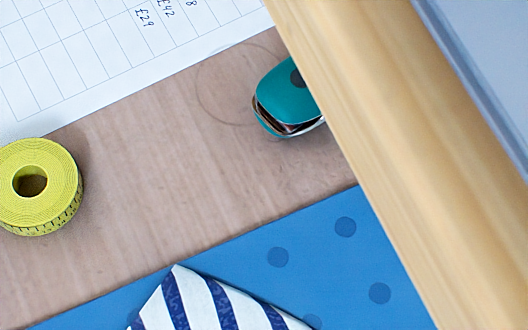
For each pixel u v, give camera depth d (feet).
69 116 2.104
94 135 2.088
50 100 2.119
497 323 0.393
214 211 2.020
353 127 0.462
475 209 0.410
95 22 2.194
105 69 2.148
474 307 0.401
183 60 2.156
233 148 2.075
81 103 2.116
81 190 2.020
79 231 2.005
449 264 0.409
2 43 2.174
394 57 0.438
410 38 0.442
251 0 2.215
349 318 1.916
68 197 1.977
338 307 1.924
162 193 2.036
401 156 0.422
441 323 0.454
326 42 0.450
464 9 0.408
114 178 2.050
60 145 2.021
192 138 2.085
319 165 2.059
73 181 1.990
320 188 2.039
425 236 0.423
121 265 1.976
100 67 2.150
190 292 1.922
